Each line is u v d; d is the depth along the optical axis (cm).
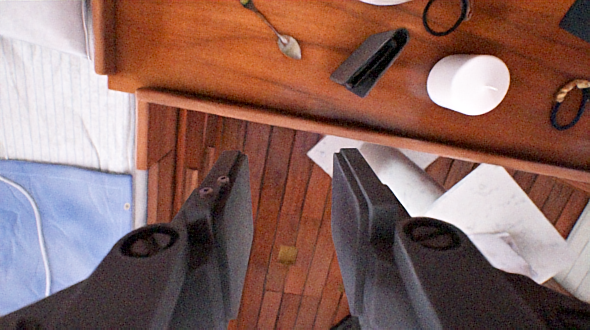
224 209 6.0
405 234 5.5
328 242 153.9
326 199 146.1
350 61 37.4
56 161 62.3
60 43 47.1
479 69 34.2
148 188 68.5
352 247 6.7
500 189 59.4
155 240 5.4
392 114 43.4
